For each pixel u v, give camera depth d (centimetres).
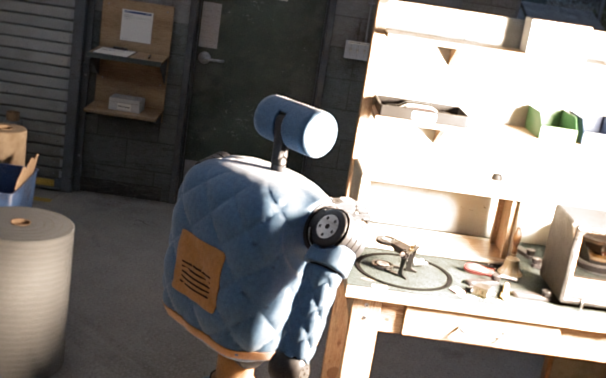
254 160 229.4
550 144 300.9
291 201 206.2
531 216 328.7
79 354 387.2
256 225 203.2
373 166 305.2
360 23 579.6
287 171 224.3
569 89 315.8
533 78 314.8
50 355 362.0
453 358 439.6
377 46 307.2
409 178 296.3
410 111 298.1
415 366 424.7
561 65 313.5
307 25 595.5
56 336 362.4
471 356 445.0
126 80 588.5
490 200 327.1
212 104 610.4
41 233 349.2
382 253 295.5
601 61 312.4
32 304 347.9
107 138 601.3
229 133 615.8
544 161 323.0
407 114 298.3
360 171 297.5
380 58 313.1
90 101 594.5
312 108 216.0
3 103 588.1
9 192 431.6
